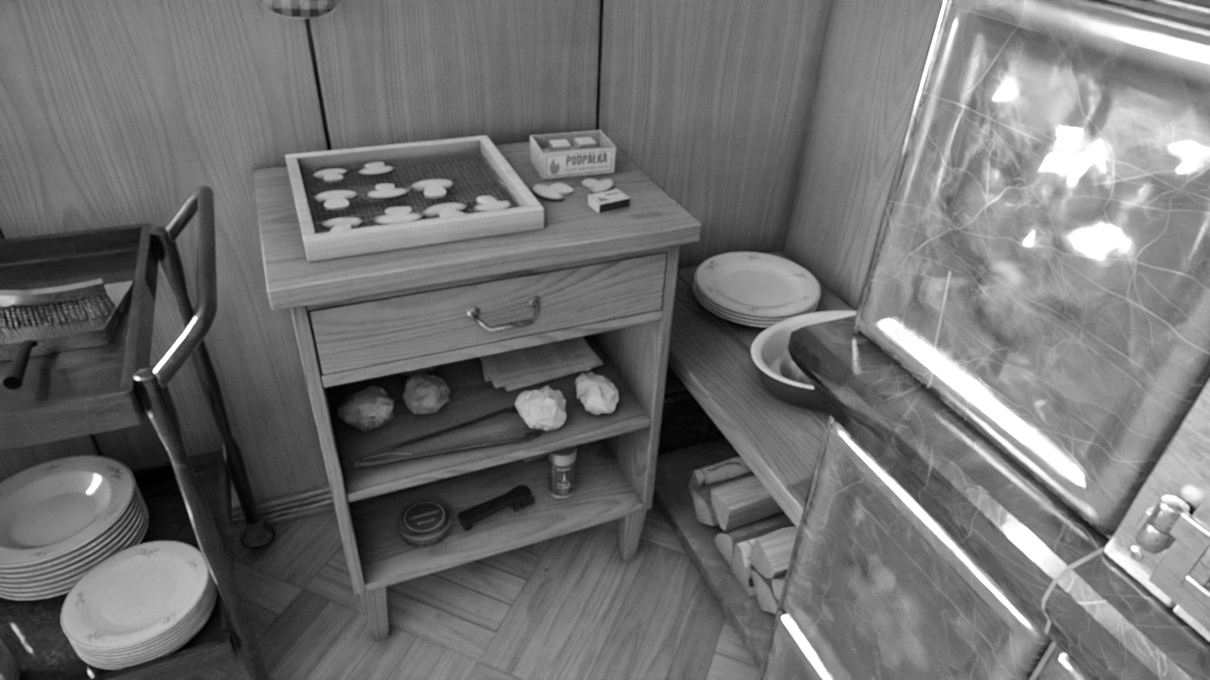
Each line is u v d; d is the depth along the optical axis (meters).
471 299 1.090
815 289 1.553
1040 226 0.420
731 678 1.403
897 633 0.603
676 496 1.715
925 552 0.561
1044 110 0.410
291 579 1.534
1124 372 0.396
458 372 1.462
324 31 1.188
